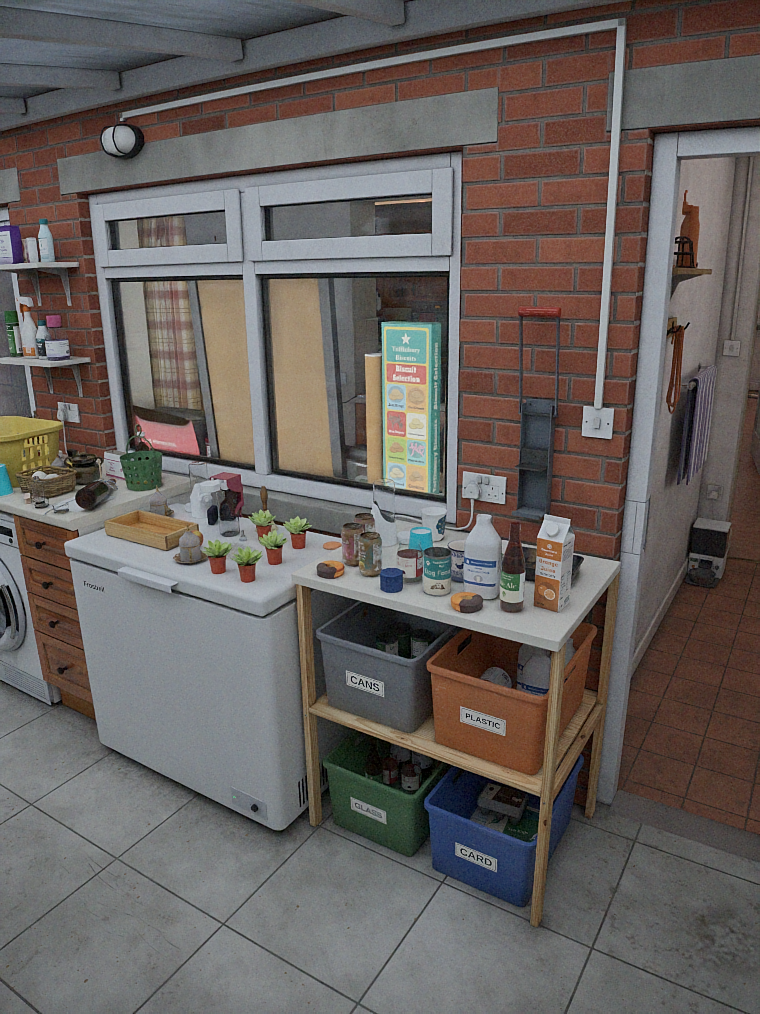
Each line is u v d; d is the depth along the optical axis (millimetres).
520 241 1988
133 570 2234
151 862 2161
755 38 1571
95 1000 1721
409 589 1915
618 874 2096
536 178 1922
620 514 2066
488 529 1805
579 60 1780
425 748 1974
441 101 1996
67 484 2756
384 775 2464
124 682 2461
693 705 2929
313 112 2218
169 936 1907
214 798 2363
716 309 3817
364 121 2135
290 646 2122
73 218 2932
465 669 2134
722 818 2302
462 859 2049
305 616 2083
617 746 2303
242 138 2382
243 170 2416
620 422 1976
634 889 2040
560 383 2037
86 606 2461
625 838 2236
